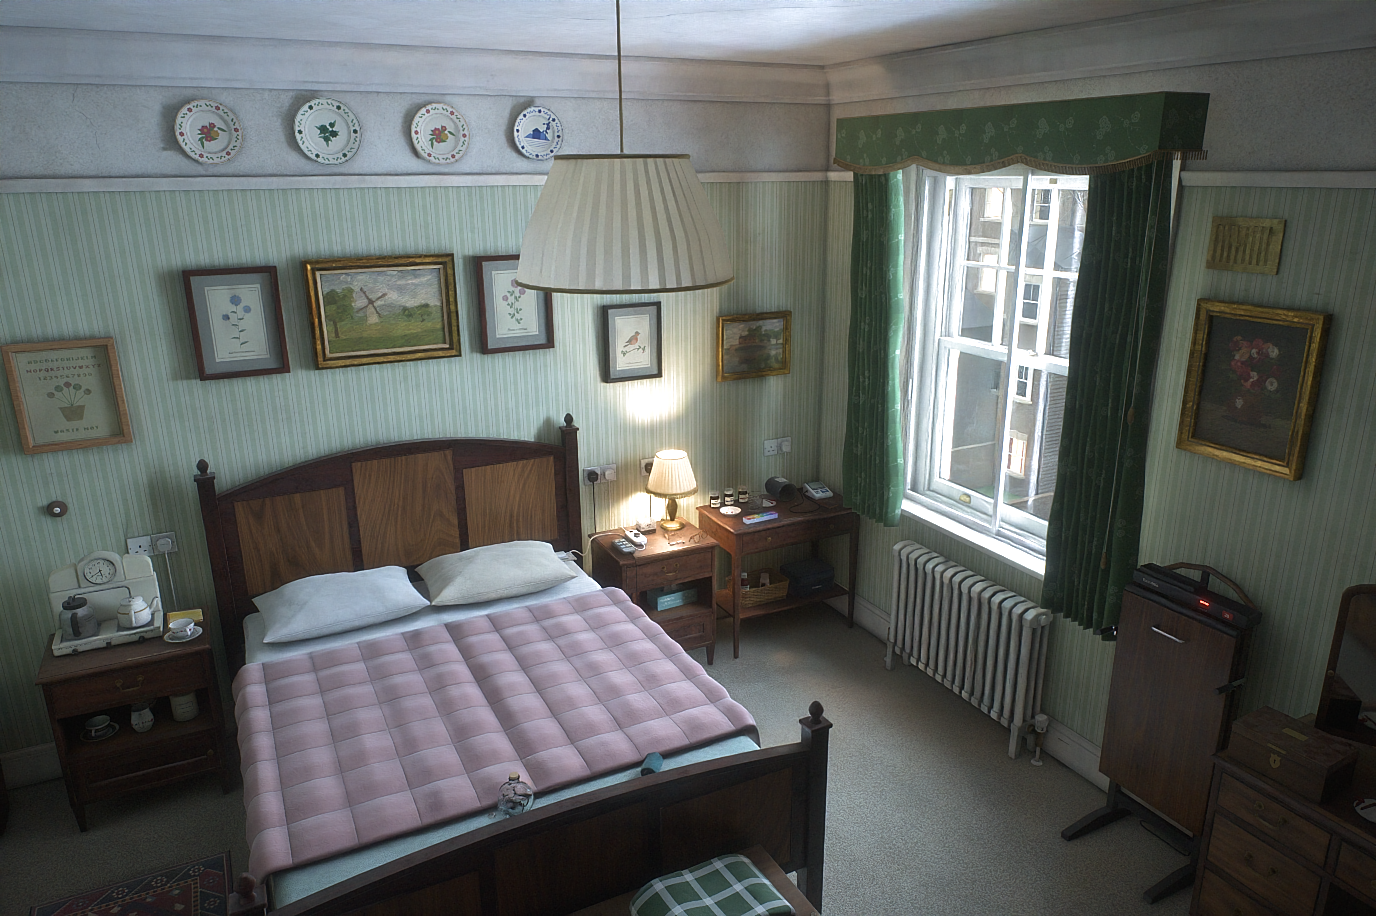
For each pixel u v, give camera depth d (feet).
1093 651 12.526
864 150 13.688
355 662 11.775
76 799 11.784
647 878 8.916
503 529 14.897
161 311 12.224
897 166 13.104
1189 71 10.213
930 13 10.059
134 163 11.679
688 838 9.020
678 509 16.614
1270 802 8.763
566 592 13.868
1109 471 11.157
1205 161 10.196
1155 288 10.258
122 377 12.216
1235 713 10.315
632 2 9.258
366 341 13.427
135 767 12.044
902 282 14.084
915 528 15.482
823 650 16.328
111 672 11.594
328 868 8.432
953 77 13.167
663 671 11.428
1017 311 12.977
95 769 11.803
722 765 8.988
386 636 12.421
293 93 12.266
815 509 16.215
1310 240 9.348
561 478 15.141
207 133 11.924
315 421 13.446
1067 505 11.758
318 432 13.503
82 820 11.911
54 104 11.170
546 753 9.887
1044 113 10.751
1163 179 9.905
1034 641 12.874
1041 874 11.135
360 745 10.012
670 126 14.720
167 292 12.199
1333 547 9.569
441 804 9.083
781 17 10.254
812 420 17.445
